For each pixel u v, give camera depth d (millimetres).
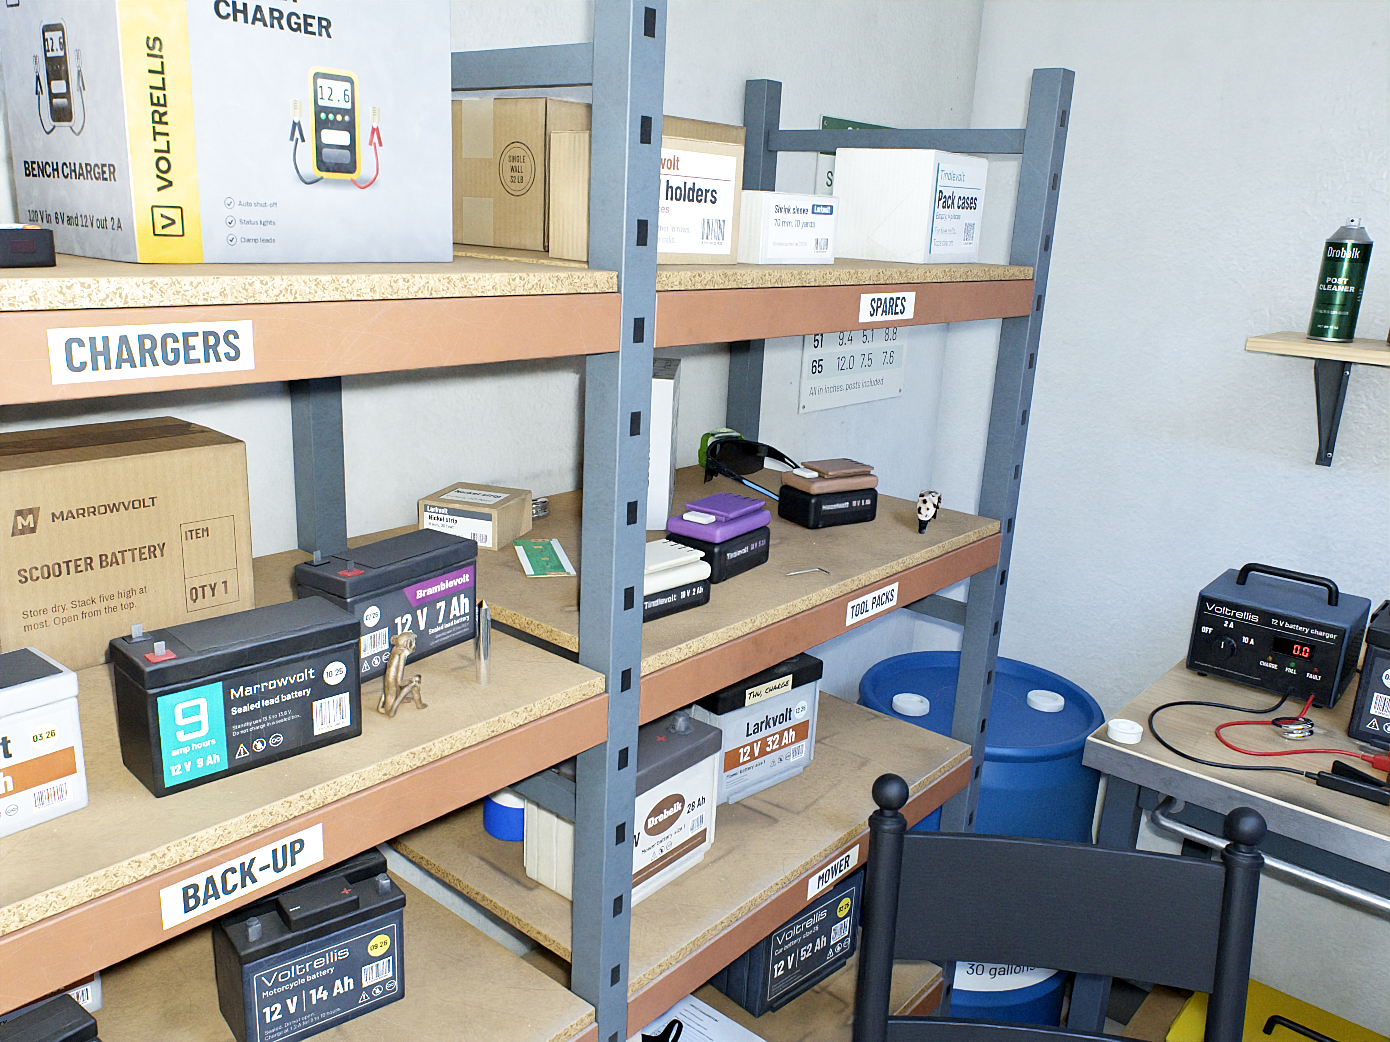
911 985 1692
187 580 973
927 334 2283
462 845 1313
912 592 1371
